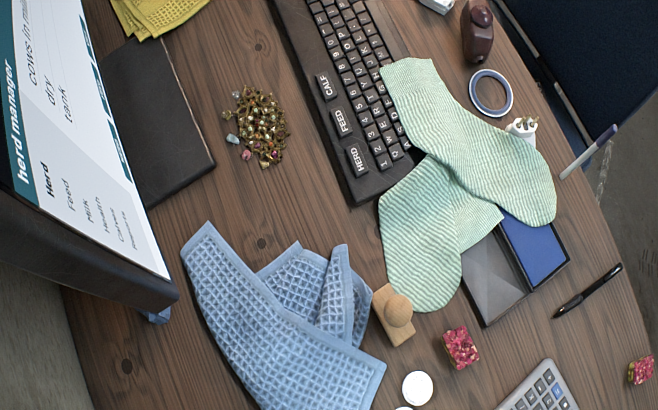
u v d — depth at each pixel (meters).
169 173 0.564
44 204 0.215
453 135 0.552
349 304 0.511
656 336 1.206
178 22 0.626
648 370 0.479
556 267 0.527
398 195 0.542
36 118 0.244
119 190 0.379
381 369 0.514
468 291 0.530
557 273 0.538
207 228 0.557
